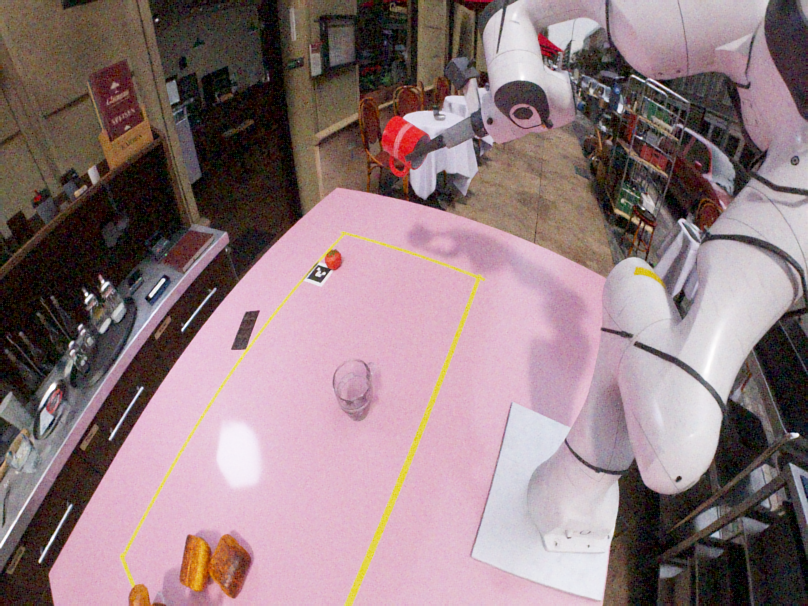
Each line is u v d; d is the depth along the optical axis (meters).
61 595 0.221
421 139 0.635
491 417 0.632
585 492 0.367
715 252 0.164
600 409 0.332
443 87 3.526
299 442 0.582
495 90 0.345
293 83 1.687
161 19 2.450
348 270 0.913
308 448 0.576
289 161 2.118
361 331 0.766
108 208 0.621
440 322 0.789
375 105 2.477
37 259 0.366
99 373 0.470
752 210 0.125
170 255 0.793
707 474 0.833
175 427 0.560
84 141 0.463
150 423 0.552
